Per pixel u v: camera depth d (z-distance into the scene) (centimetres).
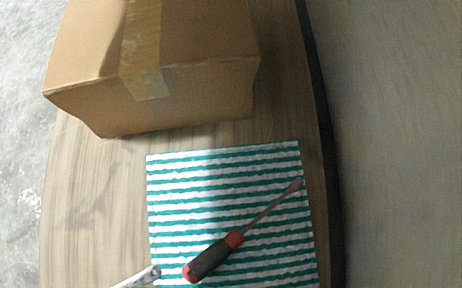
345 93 41.3
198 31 26.9
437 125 19.9
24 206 58.7
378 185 31.1
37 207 58.9
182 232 35.5
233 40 26.5
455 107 17.3
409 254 23.0
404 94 25.0
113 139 40.4
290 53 46.7
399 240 25.3
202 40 26.5
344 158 42.4
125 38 26.6
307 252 34.8
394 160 27.5
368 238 32.7
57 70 25.2
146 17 27.7
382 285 27.3
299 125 41.8
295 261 34.4
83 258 33.8
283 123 41.9
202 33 26.8
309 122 42.0
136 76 25.8
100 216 36.2
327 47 48.0
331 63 46.6
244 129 41.4
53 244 34.1
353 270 36.2
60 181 37.7
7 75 73.9
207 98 33.2
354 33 35.8
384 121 29.6
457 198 16.9
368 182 33.9
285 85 44.3
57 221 35.4
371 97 32.7
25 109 69.0
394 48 25.9
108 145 40.0
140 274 32.5
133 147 40.0
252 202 37.2
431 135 20.8
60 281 32.1
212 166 38.9
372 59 31.4
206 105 35.1
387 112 28.8
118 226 35.8
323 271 34.3
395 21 24.8
